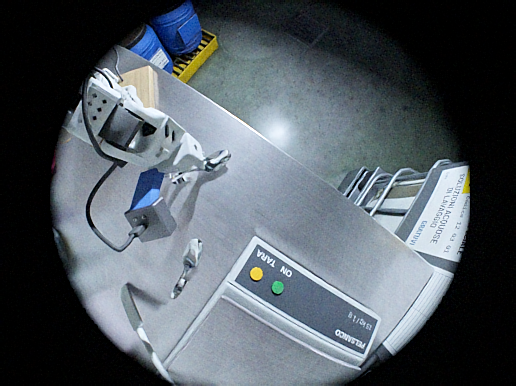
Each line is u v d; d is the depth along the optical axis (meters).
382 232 0.325
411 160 1.239
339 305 0.284
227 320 0.243
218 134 0.331
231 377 0.240
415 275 0.322
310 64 1.262
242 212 0.326
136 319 0.280
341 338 0.264
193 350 0.241
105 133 0.143
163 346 0.317
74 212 0.326
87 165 0.329
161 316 0.319
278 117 1.247
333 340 0.262
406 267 0.323
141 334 0.266
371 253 0.324
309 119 1.247
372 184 0.875
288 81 1.257
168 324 0.318
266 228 0.325
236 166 0.329
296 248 0.324
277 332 0.243
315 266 0.323
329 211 0.327
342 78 1.259
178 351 0.257
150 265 0.323
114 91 0.137
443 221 0.381
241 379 0.239
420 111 1.253
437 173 0.490
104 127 0.141
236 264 0.278
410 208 0.527
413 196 0.593
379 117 1.249
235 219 0.326
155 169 0.219
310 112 1.249
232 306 0.244
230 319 0.243
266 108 1.249
